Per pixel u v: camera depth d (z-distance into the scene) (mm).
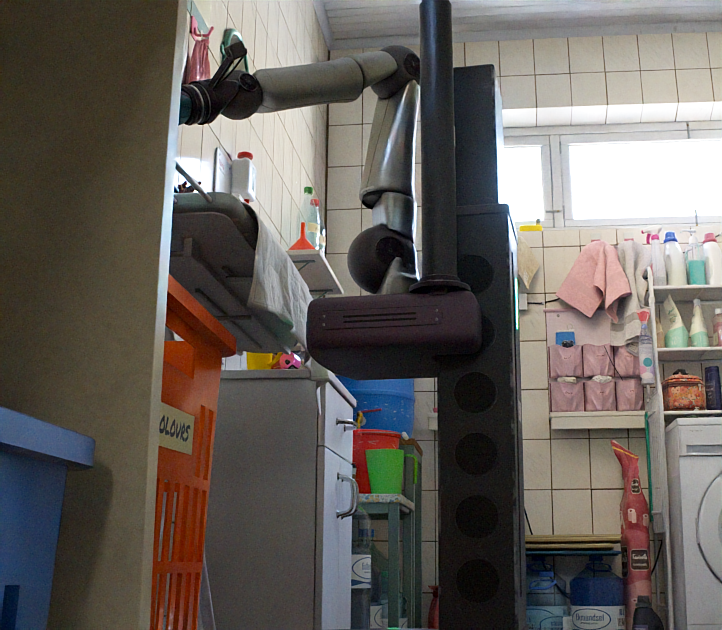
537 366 4007
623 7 4161
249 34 2988
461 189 1536
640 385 3854
